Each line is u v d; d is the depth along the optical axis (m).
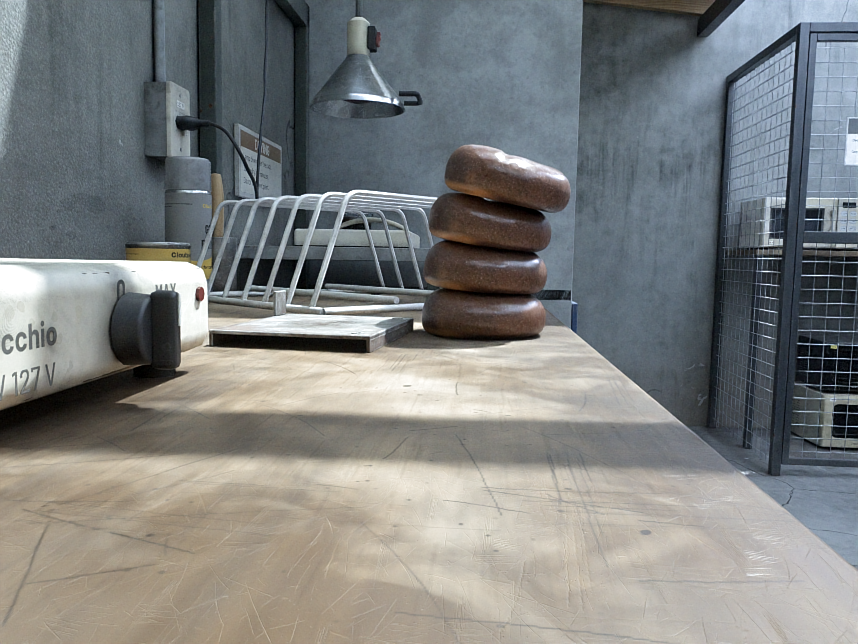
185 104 1.150
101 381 0.368
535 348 0.534
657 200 3.986
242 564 0.156
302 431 0.273
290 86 1.916
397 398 0.339
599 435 0.275
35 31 0.831
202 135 1.304
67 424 0.277
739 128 3.734
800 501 2.831
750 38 3.868
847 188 3.900
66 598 0.139
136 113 1.077
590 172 4.001
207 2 1.281
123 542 0.167
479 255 0.573
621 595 0.145
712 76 3.902
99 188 0.979
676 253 4.005
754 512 0.194
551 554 0.164
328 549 0.165
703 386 4.061
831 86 3.858
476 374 0.412
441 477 0.220
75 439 0.256
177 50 1.213
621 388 0.376
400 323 0.586
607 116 3.966
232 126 1.486
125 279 0.310
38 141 0.843
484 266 0.569
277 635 0.127
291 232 1.964
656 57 3.916
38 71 0.839
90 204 0.958
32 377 0.244
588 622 0.134
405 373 0.411
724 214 3.920
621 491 0.210
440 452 0.248
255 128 1.634
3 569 0.151
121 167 1.037
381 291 0.952
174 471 0.221
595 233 4.030
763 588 0.149
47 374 0.252
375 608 0.138
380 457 0.240
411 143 2.000
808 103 3.014
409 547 0.167
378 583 0.148
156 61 1.120
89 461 0.229
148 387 0.355
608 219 4.017
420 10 1.965
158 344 0.303
